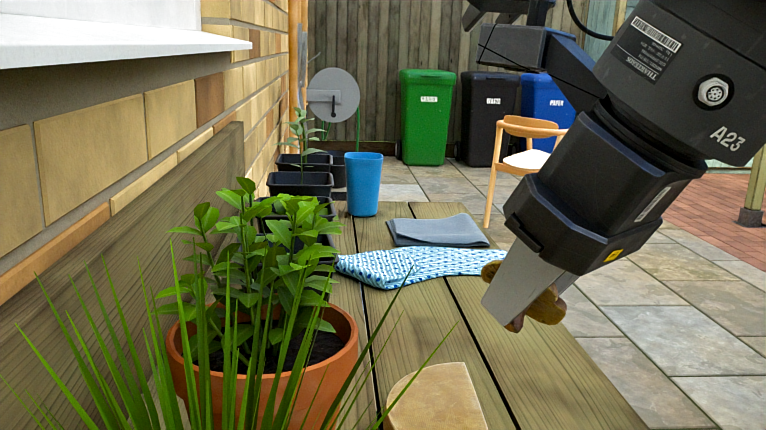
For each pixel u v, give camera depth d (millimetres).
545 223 298
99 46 363
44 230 381
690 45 264
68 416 354
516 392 516
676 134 275
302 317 370
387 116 6189
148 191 561
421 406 440
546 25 6087
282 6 2241
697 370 2239
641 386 2114
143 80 580
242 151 1058
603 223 298
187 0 956
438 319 648
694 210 4556
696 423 1914
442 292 720
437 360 563
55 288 341
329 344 402
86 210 446
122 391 211
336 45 5949
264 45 1628
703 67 262
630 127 302
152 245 519
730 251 3627
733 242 3802
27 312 311
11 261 342
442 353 577
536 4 354
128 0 677
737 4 251
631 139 295
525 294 343
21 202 344
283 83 2322
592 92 327
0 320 301
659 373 2205
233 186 961
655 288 3006
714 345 2438
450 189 4933
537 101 5700
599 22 5692
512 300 348
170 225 578
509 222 307
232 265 336
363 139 6220
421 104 5612
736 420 1940
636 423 480
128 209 500
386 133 6235
